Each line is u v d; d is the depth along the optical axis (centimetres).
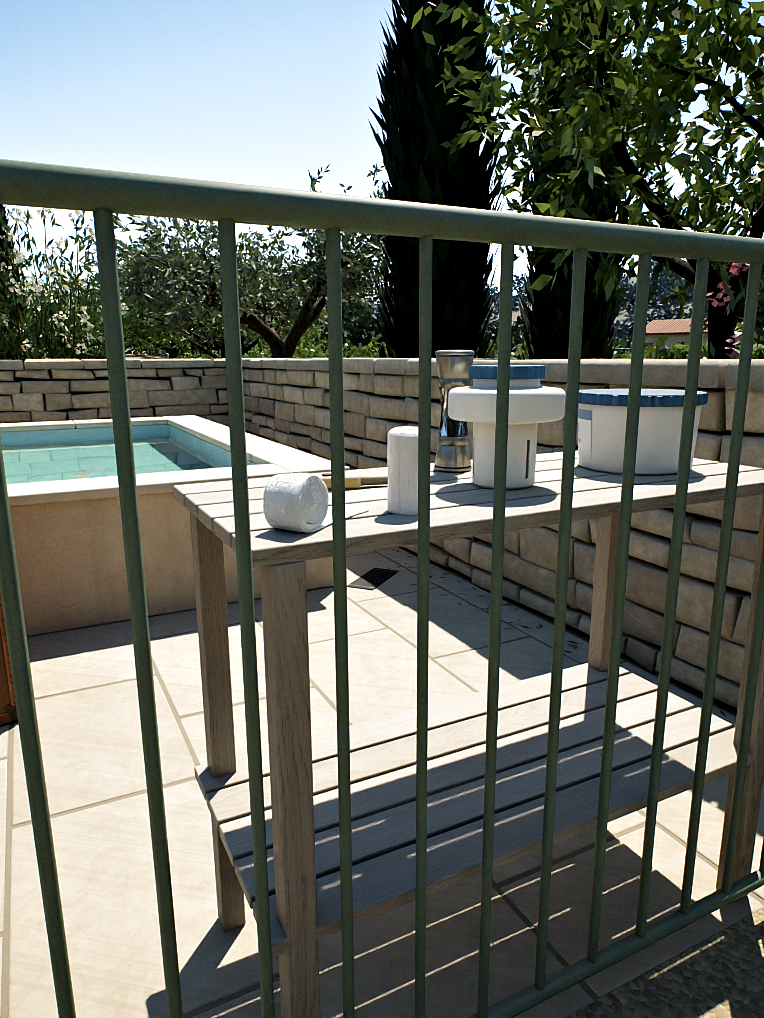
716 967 113.1
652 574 212.1
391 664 223.9
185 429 458.8
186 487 103.9
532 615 265.4
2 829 146.9
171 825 147.9
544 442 251.6
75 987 109.9
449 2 726.4
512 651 233.2
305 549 73.0
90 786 161.3
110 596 257.5
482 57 742.8
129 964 114.0
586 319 820.9
